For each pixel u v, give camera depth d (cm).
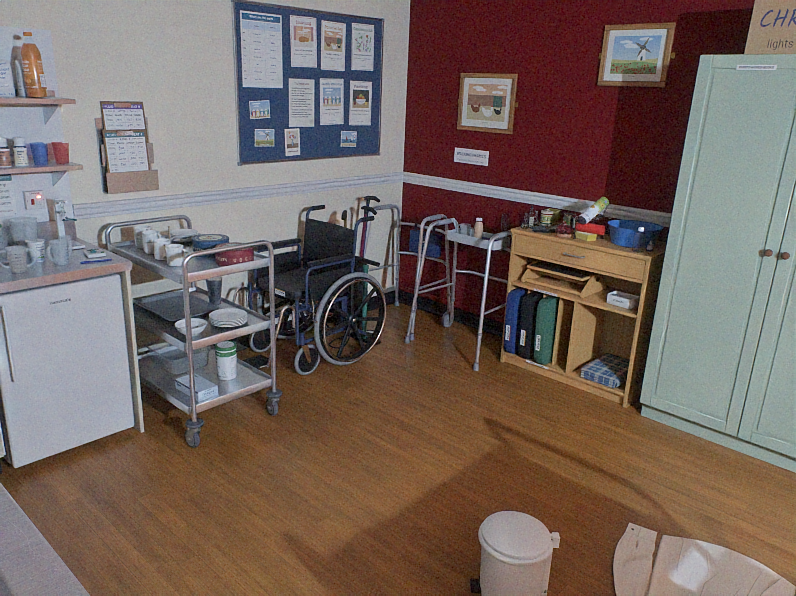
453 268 467.5
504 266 463.8
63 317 289.3
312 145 439.4
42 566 32.3
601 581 242.8
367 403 368.9
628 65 375.2
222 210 402.5
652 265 351.5
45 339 286.0
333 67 436.4
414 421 351.2
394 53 475.3
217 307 349.8
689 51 352.5
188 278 293.7
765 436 318.6
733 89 297.9
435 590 235.2
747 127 297.0
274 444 324.3
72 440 306.2
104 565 241.6
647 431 350.5
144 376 346.6
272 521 268.2
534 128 425.5
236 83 386.7
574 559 253.4
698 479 309.1
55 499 277.5
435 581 239.4
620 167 391.2
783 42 286.7
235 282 422.4
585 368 393.4
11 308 273.0
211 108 380.9
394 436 335.6
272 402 345.1
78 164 313.4
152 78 351.8
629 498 292.5
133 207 359.0
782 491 302.7
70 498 278.4
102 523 263.7
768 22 288.7
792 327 300.8
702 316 327.5
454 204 483.6
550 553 220.5
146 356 370.0
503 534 221.9
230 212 407.0
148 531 260.0
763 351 311.2
